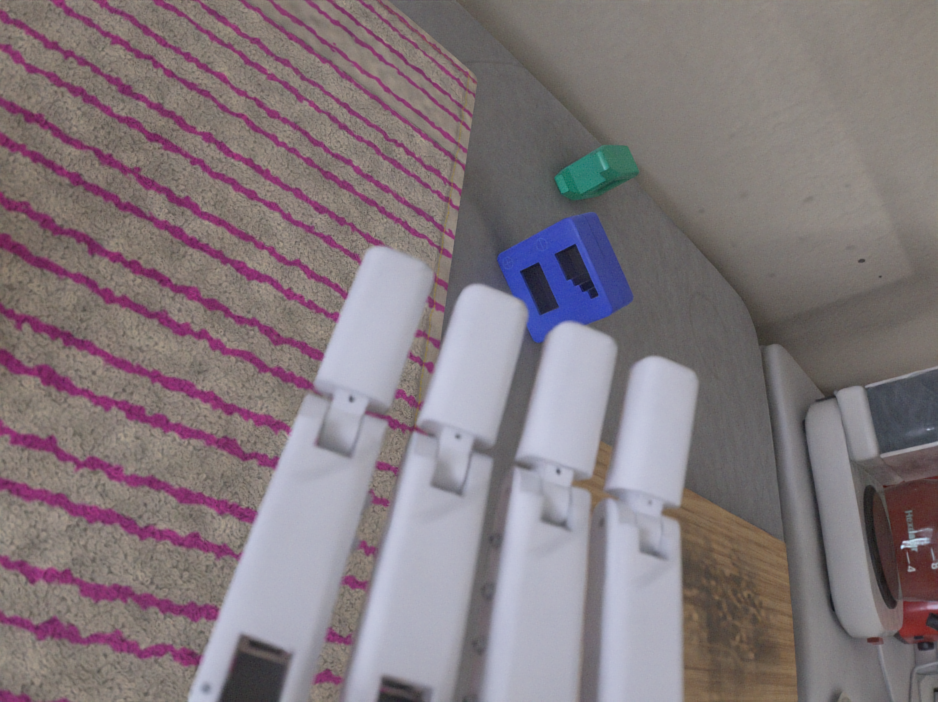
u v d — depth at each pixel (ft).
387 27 1.015
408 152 0.951
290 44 0.834
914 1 1.218
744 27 1.379
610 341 0.387
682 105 1.612
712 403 1.557
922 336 2.365
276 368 0.672
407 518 0.305
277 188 0.745
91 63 0.604
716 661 1.078
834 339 2.479
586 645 0.330
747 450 1.649
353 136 0.872
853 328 2.391
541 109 1.361
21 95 0.539
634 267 1.452
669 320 1.509
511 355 0.366
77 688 0.440
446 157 1.019
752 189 1.838
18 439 0.467
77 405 0.511
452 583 0.293
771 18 1.344
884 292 2.163
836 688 1.712
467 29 1.237
